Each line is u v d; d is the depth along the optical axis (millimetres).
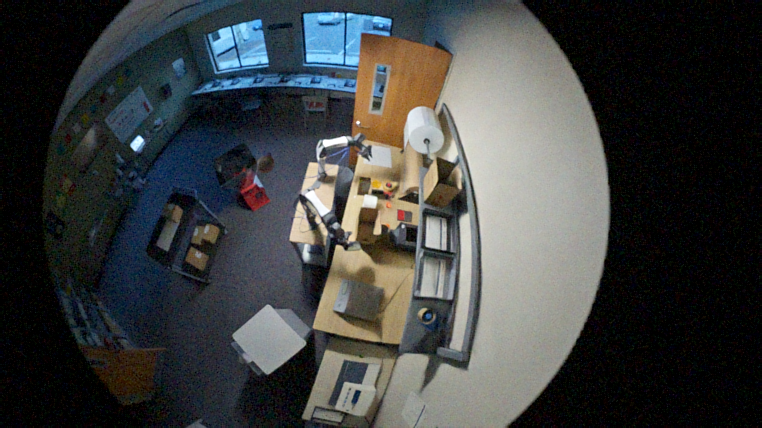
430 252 926
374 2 1869
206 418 1079
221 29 2686
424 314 765
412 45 1187
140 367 973
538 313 256
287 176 3039
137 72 1914
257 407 1351
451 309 776
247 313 2031
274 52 3222
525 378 152
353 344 1267
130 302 1845
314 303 2119
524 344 250
